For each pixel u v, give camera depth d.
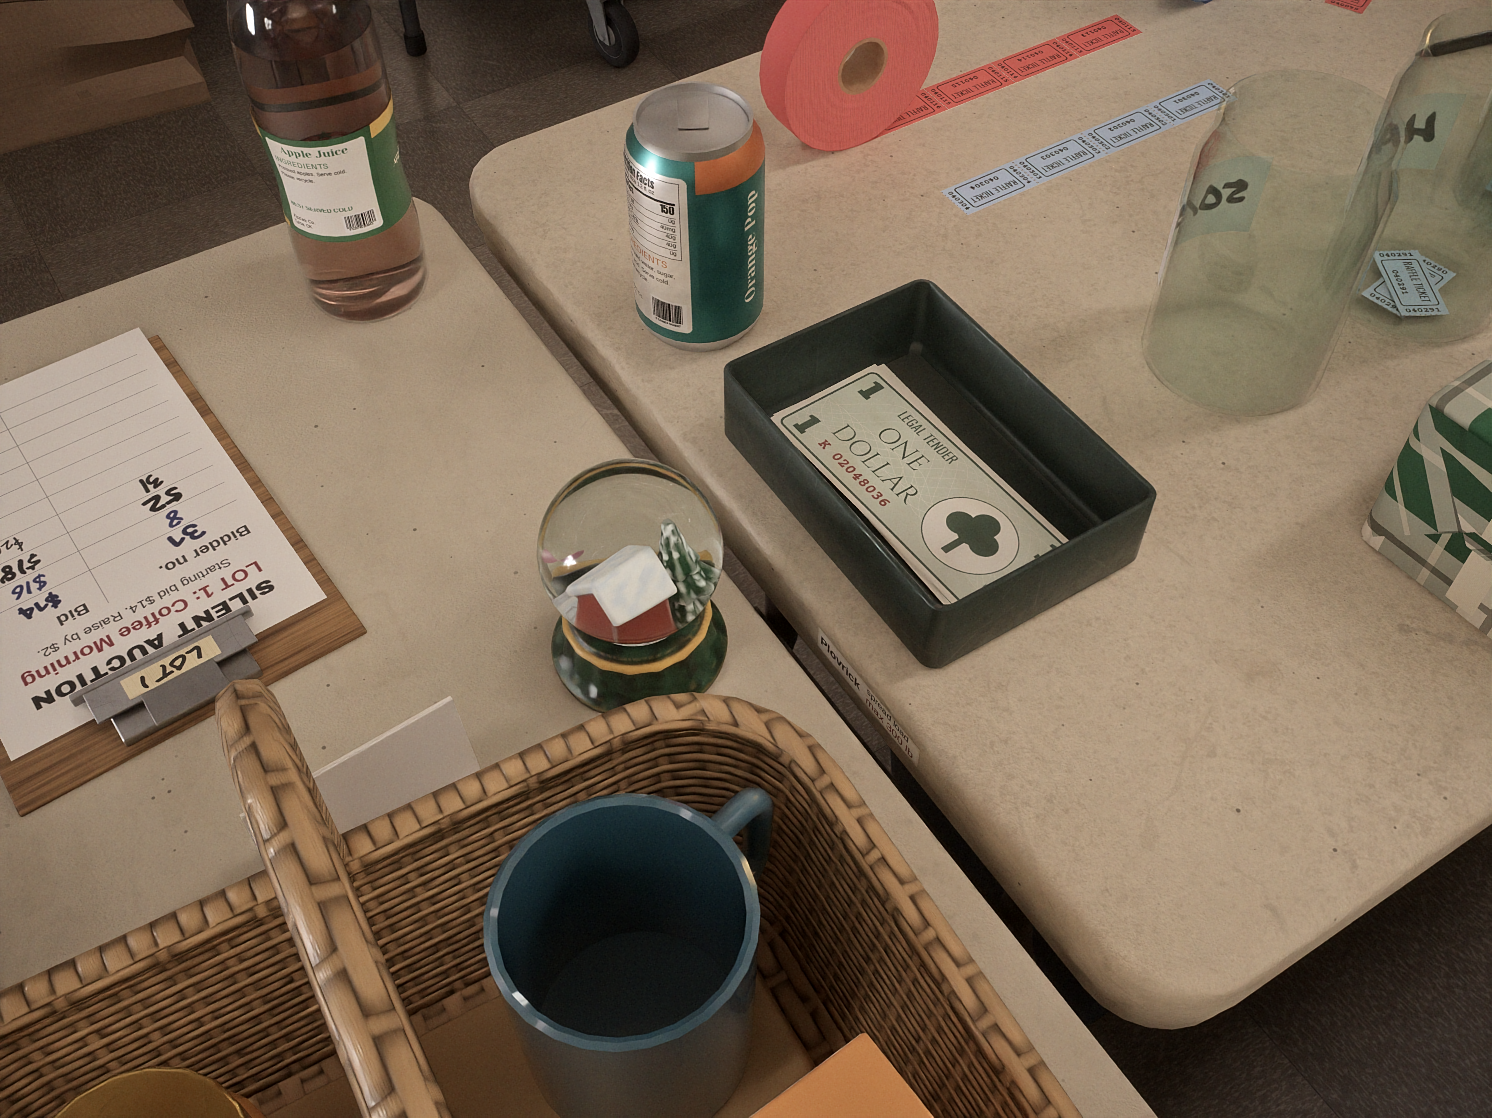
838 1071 0.362
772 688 0.618
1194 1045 1.271
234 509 0.676
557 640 0.624
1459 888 1.363
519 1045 0.493
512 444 0.706
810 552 0.664
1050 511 0.675
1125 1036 1.276
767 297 0.772
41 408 0.717
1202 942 0.547
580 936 0.499
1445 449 0.603
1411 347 0.747
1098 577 0.646
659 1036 0.400
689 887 0.477
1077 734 0.604
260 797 0.297
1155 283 0.778
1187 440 0.707
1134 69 0.902
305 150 0.673
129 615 0.638
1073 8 0.945
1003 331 0.755
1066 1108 0.404
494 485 0.689
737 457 0.700
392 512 0.679
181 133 2.098
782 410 0.714
